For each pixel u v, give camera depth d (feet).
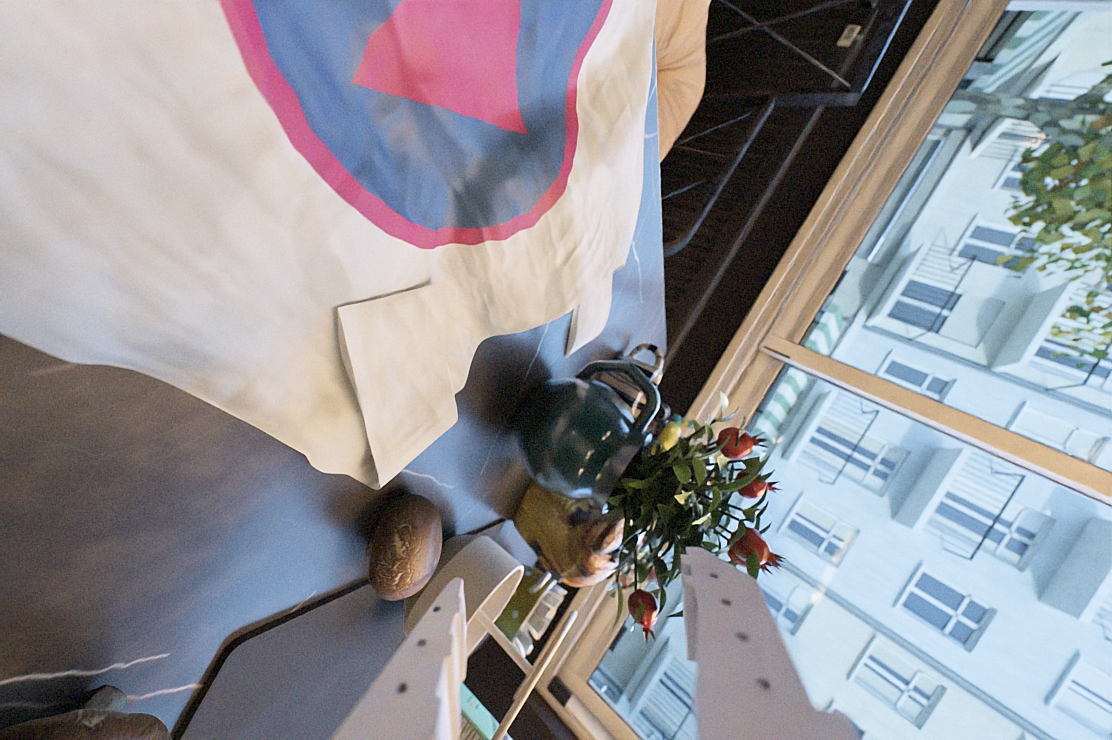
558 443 0.855
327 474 0.547
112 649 0.414
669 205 3.470
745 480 0.632
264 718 0.713
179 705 0.536
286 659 0.674
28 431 0.277
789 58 3.286
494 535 1.356
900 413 3.081
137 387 0.317
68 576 0.345
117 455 0.329
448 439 0.778
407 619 0.864
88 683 0.411
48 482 0.301
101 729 0.353
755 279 3.414
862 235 3.323
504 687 3.548
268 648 0.616
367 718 0.181
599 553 1.240
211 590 0.482
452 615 0.255
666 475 0.820
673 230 3.403
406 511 0.668
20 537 0.304
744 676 0.185
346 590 0.738
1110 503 2.533
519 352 0.841
